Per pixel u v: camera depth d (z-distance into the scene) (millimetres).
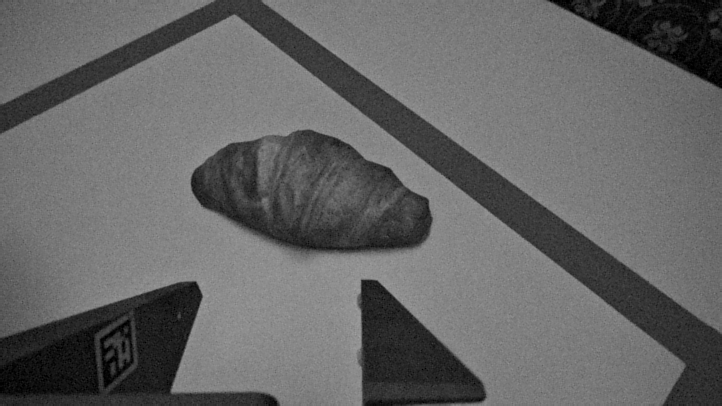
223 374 209
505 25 358
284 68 327
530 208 261
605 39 349
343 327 221
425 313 226
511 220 256
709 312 228
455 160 280
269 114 301
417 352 76
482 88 317
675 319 225
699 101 312
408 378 65
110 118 298
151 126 294
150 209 259
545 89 317
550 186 270
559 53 339
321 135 240
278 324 222
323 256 243
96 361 97
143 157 280
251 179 224
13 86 314
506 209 260
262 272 237
